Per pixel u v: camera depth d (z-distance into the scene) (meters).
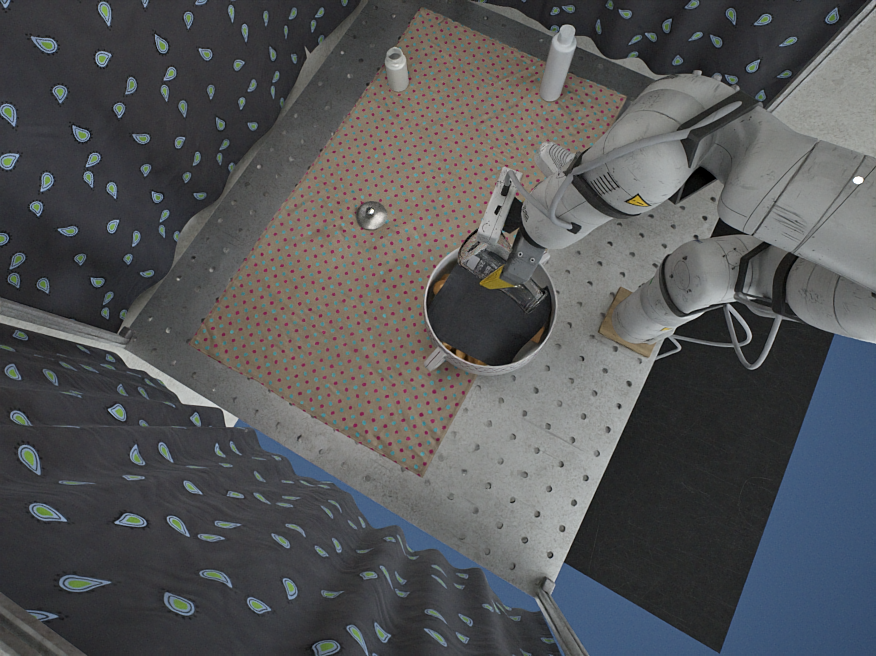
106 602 0.285
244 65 0.900
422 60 1.086
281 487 0.702
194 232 1.034
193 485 0.518
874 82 1.199
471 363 0.803
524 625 0.725
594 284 0.944
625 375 0.898
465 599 0.668
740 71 0.959
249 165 1.027
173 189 0.908
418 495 0.851
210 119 0.901
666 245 0.964
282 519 0.568
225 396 0.902
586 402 0.886
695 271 0.606
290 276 0.960
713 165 0.362
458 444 0.872
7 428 0.394
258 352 0.922
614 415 0.879
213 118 0.906
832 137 1.382
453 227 0.980
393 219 0.987
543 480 0.853
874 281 0.287
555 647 0.667
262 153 1.034
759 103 0.315
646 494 1.612
